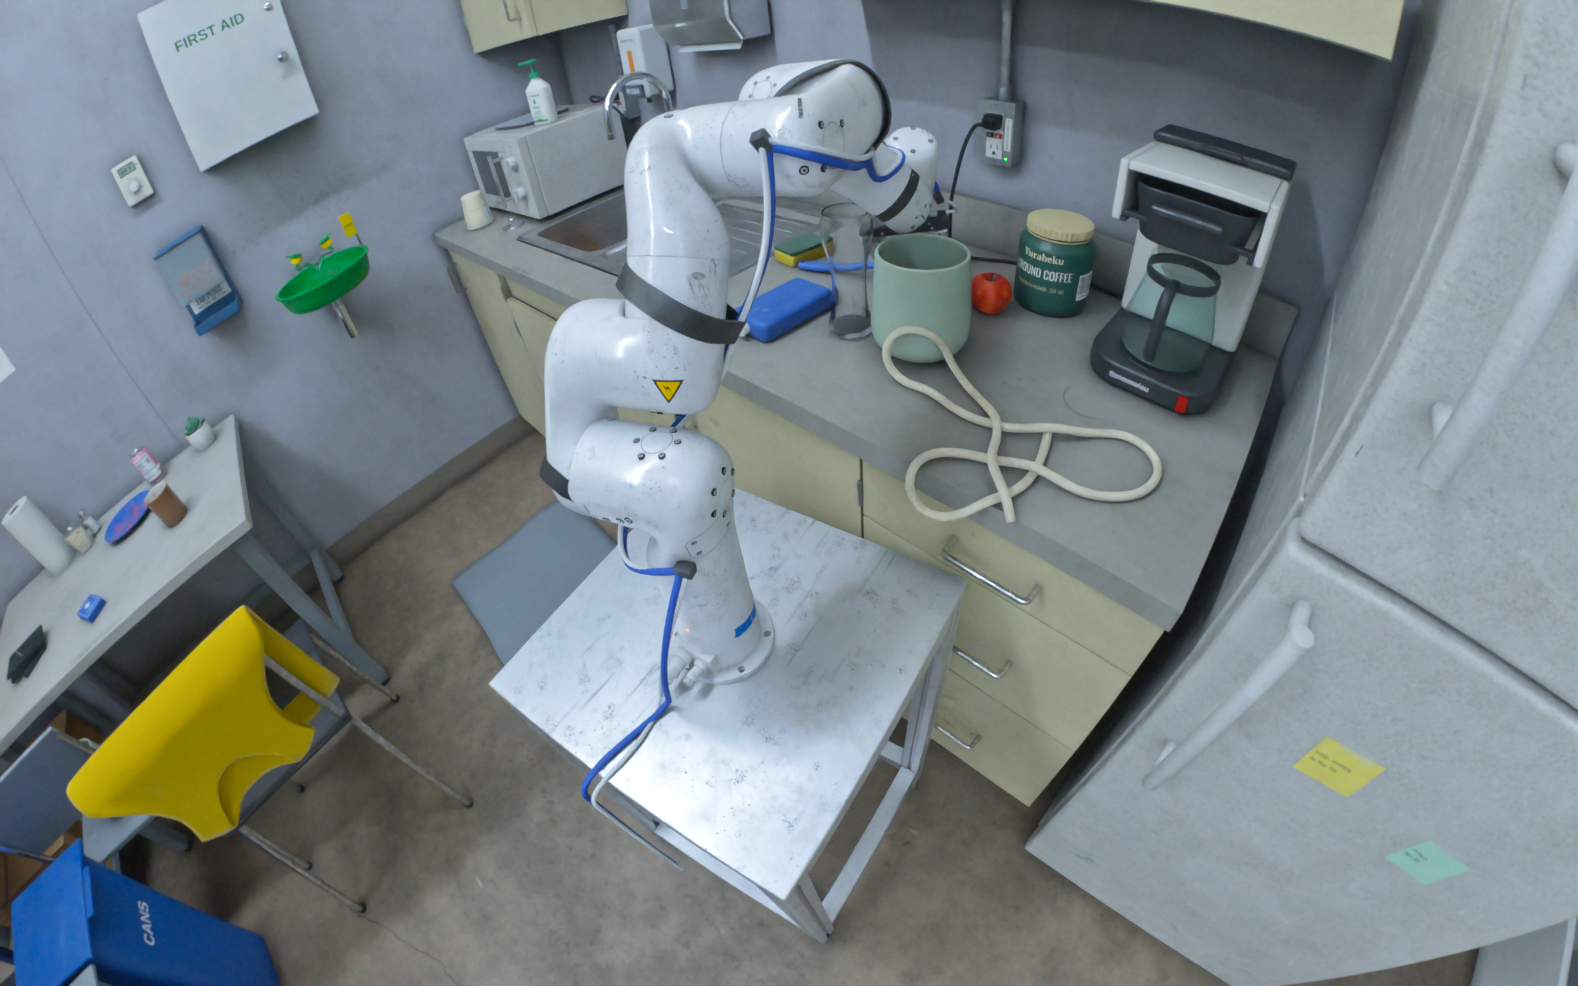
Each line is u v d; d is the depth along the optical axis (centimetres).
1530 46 12.0
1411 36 42.4
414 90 142.3
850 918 111.7
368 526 198.1
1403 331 26.9
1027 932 104.7
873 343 92.7
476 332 200.4
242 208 121.5
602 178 161.4
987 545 76.7
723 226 45.2
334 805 131.7
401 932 109.2
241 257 127.5
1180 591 56.7
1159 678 76.1
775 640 71.9
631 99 158.4
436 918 112.4
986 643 90.1
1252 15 40.6
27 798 56.7
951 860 118.0
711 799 59.0
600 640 73.8
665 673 59.7
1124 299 86.7
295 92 108.7
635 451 49.7
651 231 42.7
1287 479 52.3
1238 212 64.4
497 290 160.6
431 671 161.9
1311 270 72.7
